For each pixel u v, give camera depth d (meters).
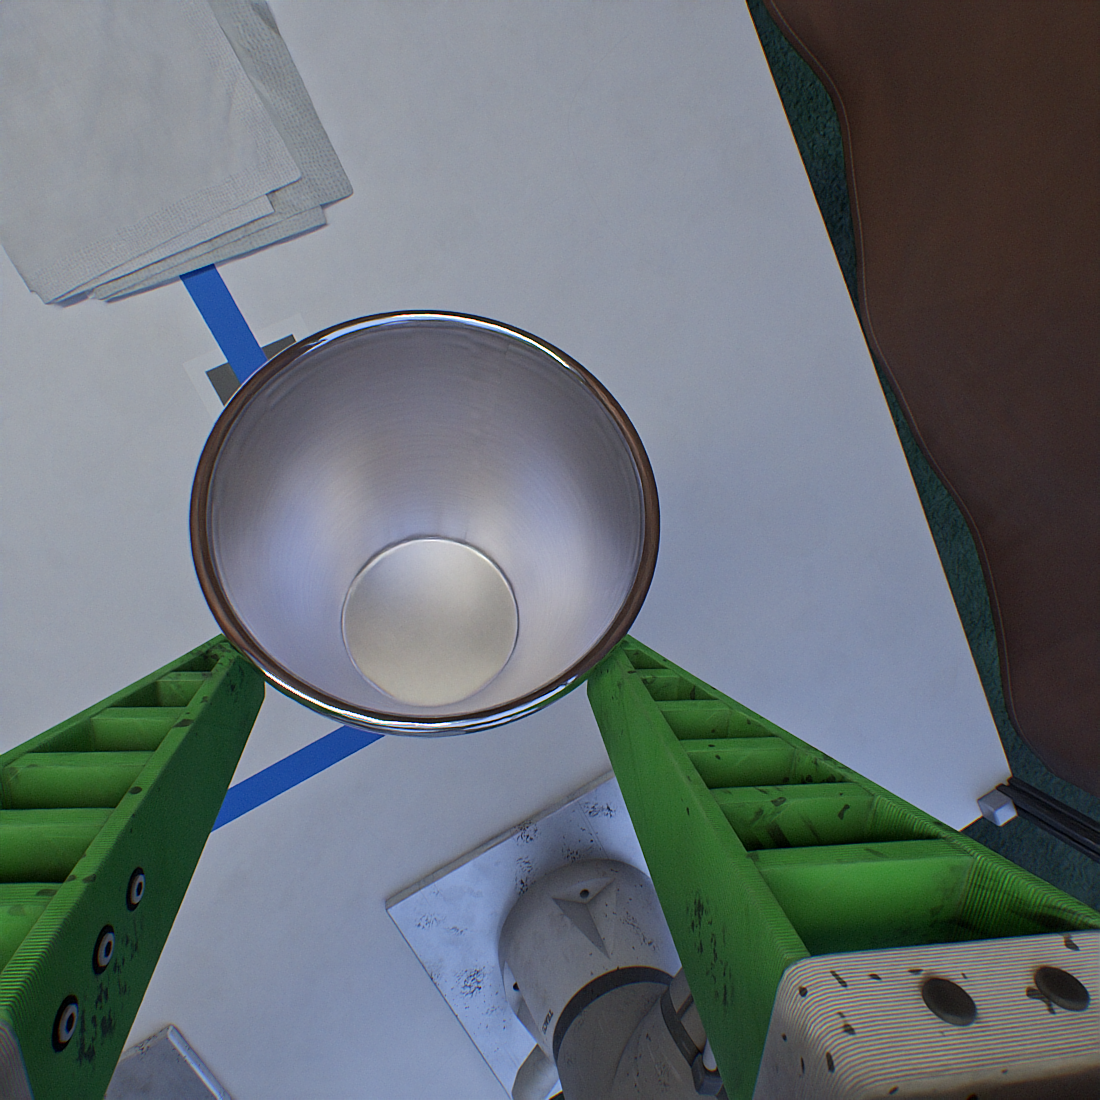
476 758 0.471
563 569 0.184
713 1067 0.311
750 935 0.073
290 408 0.149
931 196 0.409
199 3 0.362
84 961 0.069
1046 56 0.325
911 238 0.430
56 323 0.379
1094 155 0.317
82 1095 0.068
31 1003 0.059
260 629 0.130
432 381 0.166
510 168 0.421
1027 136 0.345
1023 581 0.509
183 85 0.365
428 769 0.464
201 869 0.440
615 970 0.415
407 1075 0.494
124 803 0.082
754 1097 0.071
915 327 0.446
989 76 0.355
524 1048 0.502
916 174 0.415
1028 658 0.531
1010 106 0.348
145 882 0.083
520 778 0.480
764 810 0.091
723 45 0.440
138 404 0.394
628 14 0.424
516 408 0.169
